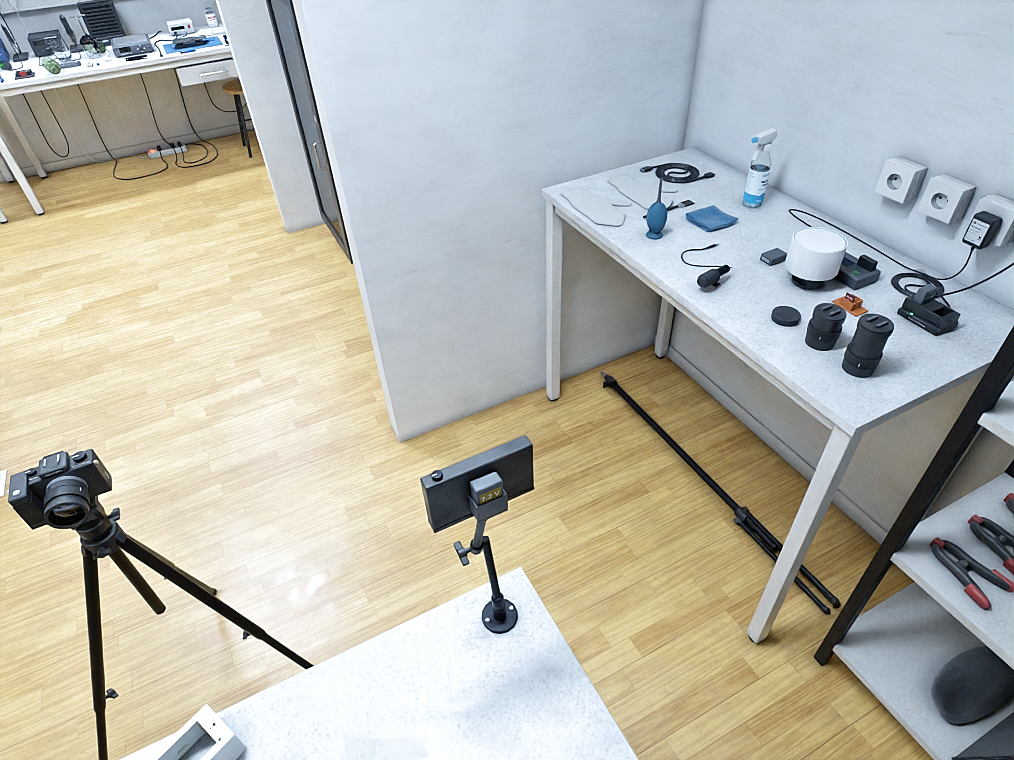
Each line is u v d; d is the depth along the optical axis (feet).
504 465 2.699
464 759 3.123
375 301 6.686
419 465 7.782
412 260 6.601
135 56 12.793
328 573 6.728
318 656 6.067
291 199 11.946
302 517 7.281
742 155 6.629
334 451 8.015
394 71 5.430
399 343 7.154
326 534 7.094
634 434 8.007
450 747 3.166
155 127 15.476
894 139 5.146
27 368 9.531
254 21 10.051
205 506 7.459
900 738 5.329
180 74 13.009
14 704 5.858
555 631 3.585
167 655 6.140
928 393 4.172
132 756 3.199
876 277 5.071
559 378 8.276
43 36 12.939
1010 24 4.200
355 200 5.940
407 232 6.385
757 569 6.544
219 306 10.530
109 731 5.646
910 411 5.860
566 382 8.779
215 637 6.254
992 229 4.494
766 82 6.061
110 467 7.980
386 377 7.355
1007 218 4.460
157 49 13.185
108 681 5.978
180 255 11.833
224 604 4.619
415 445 8.031
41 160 14.819
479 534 3.079
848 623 5.272
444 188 6.288
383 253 6.399
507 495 2.838
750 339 4.645
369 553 6.888
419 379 7.607
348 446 8.068
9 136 14.292
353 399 8.713
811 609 6.200
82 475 3.719
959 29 4.473
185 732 3.096
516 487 2.833
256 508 7.405
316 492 7.541
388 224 6.238
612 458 7.731
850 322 4.741
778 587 5.312
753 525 6.802
